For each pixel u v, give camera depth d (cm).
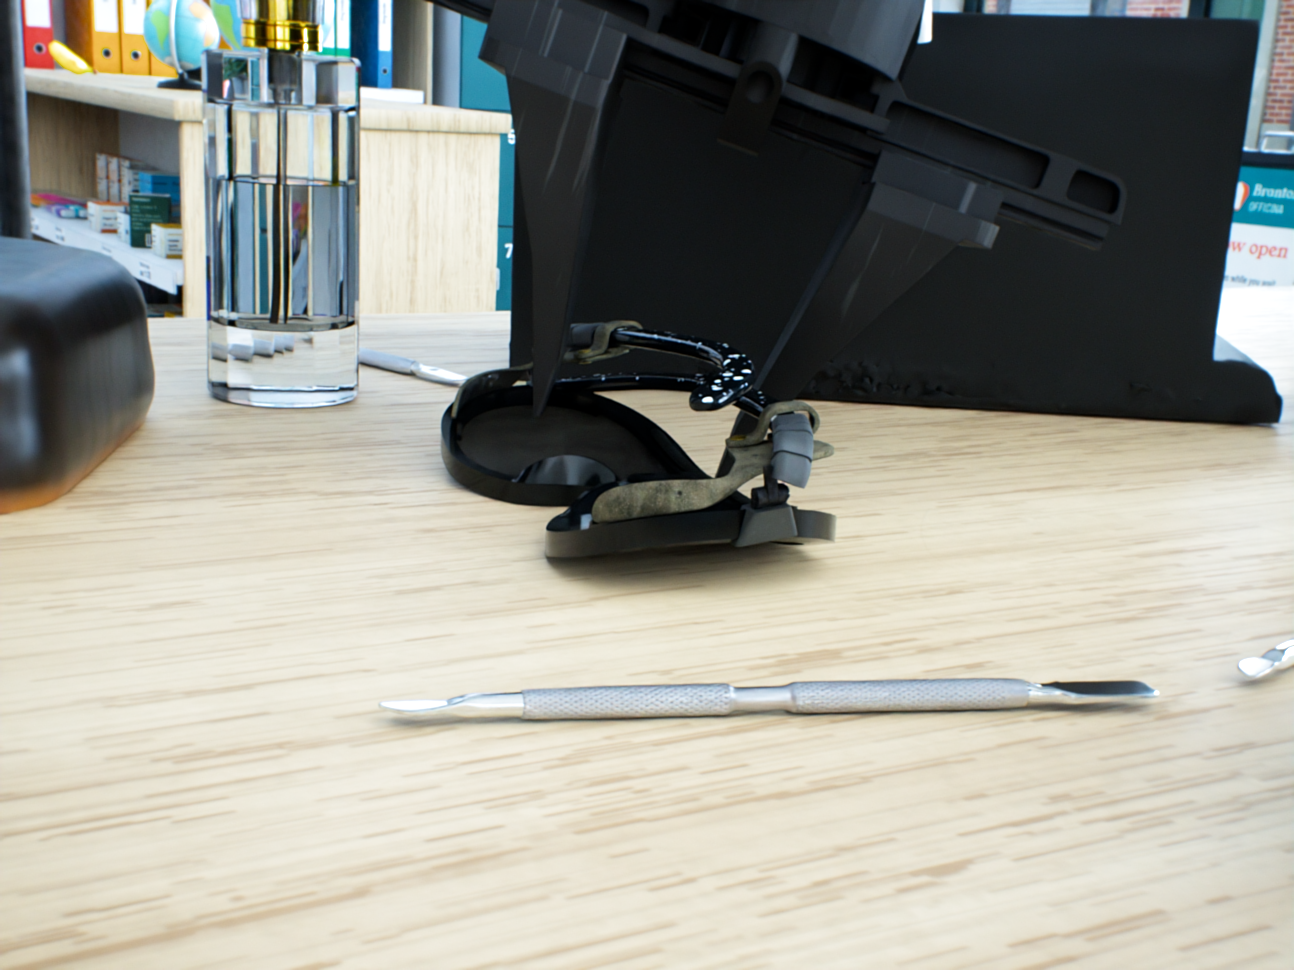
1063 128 54.1
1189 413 55.8
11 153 183.3
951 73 54.0
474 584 35.2
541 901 22.1
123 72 538.2
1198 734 29.1
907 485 45.7
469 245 315.2
